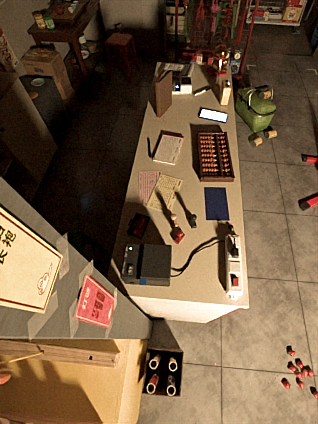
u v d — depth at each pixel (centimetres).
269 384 140.2
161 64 156.6
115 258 86.7
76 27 229.0
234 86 300.6
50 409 75.9
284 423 130.7
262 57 340.0
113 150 239.8
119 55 306.0
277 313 161.1
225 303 78.8
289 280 172.9
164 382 140.1
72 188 214.8
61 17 231.0
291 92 295.4
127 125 259.6
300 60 337.1
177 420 131.3
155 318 159.1
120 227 93.3
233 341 152.2
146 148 115.7
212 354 148.3
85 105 277.9
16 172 191.9
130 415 100.3
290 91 296.5
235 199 100.6
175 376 141.7
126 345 85.8
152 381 102.5
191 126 124.4
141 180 105.3
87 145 243.3
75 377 80.5
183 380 141.1
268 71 320.4
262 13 368.1
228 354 148.3
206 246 88.4
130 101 282.2
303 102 284.9
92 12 262.7
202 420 131.4
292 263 179.7
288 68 325.2
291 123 264.3
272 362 146.1
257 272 176.0
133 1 285.7
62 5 246.9
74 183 217.7
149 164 110.3
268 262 180.0
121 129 256.2
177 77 145.9
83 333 33.7
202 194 101.8
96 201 207.6
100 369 81.8
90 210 202.8
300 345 151.0
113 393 78.3
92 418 74.9
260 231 193.7
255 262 180.0
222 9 343.2
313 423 130.7
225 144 114.1
